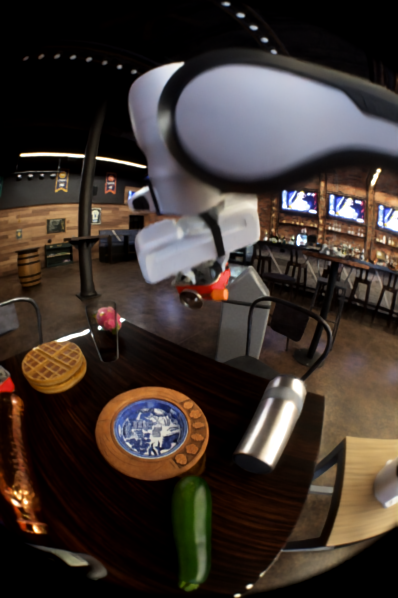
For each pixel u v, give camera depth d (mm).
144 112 111
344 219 5061
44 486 104
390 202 3606
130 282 4059
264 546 66
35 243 5300
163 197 193
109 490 148
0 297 2570
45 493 93
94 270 5210
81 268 2800
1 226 3860
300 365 1597
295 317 822
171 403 320
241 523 114
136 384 384
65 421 246
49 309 2371
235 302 1387
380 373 1285
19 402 193
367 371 1366
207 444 257
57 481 126
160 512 131
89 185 2394
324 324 686
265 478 186
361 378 1289
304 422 286
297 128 51
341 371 1442
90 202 2538
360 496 137
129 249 7290
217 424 300
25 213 4554
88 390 338
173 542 83
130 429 259
